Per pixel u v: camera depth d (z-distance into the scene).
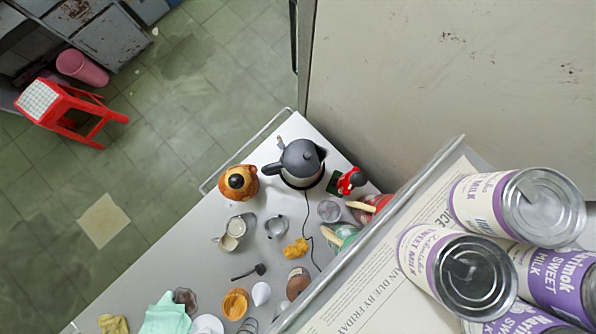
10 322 1.567
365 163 0.873
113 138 1.753
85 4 1.352
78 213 1.672
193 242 0.798
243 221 0.638
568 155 0.276
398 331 0.258
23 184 1.710
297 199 0.815
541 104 0.257
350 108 0.626
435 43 0.299
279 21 1.883
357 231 0.579
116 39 1.619
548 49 0.217
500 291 0.193
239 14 1.898
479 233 0.259
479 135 0.356
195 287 0.776
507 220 0.199
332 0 0.382
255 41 1.859
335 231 0.699
